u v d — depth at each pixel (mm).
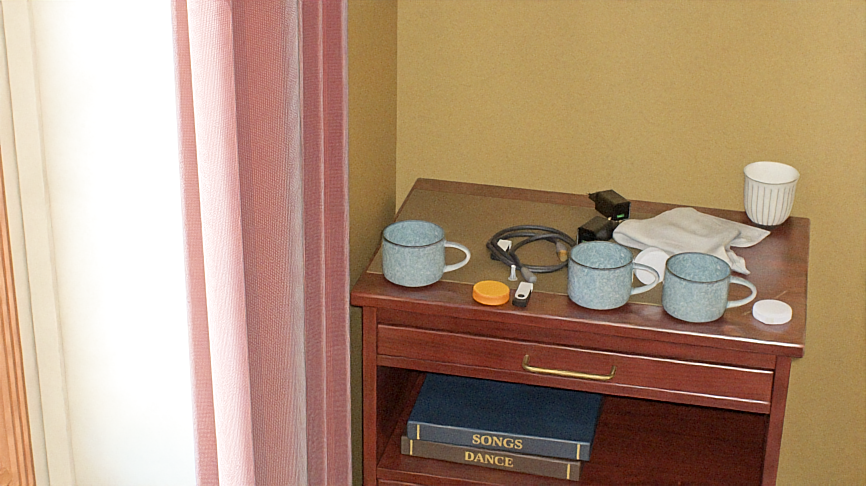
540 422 2429
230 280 1447
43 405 1999
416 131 2657
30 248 1908
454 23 2566
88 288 1928
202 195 1438
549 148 2619
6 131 1832
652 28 2501
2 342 592
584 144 2604
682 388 2259
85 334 1956
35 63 1812
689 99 2535
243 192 1474
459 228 2483
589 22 2518
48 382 1983
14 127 1844
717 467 2444
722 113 2533
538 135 2614
